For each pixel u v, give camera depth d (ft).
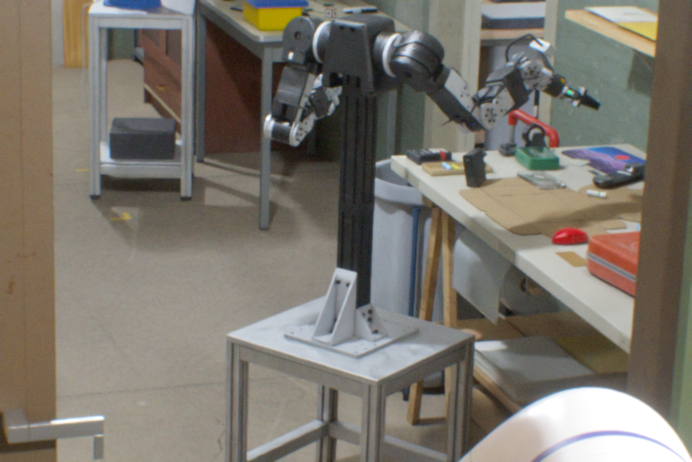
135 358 18.387
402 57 13.646
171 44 26.535
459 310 17.552
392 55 13.820
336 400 15.858
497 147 22.957
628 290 12.904
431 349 14.495
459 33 21.786
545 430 3.513
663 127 8.873
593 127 17.918
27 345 7.818
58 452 16.178
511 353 15.627
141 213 23.132
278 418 17.059
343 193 14.394
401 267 17.357
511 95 14.294
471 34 21.779
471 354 14.860
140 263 21.243
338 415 17.173
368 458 14.080
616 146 16.974
